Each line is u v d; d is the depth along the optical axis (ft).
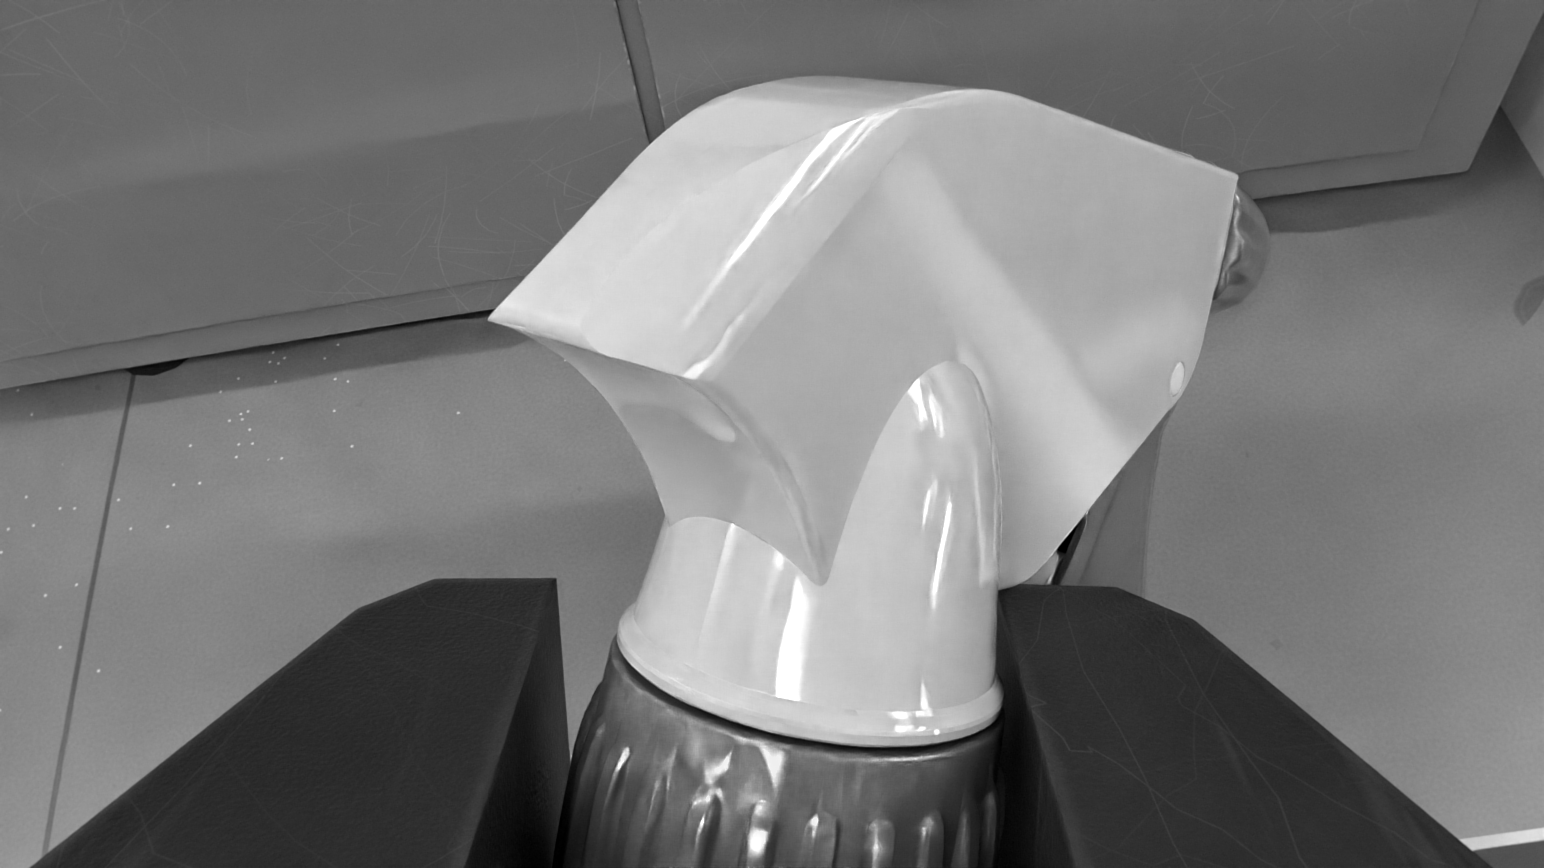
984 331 0.287
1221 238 0.386
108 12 3.613
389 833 0.244
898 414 0.267
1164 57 4.206
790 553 0.263
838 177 0.235
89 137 3.991
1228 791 0.257
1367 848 0.241
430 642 0.307
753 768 0.264
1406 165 4.796
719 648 0.270
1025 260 0.294
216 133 4.046
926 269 0.263
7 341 4.760
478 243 4.620
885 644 0.266
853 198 0.238
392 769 0.262
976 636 0.281
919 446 0.267
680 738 0.270
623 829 0.281
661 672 0.276
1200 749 0.270
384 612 0.320
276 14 3.697
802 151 0.232
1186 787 0.259
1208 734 0.275
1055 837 0.256
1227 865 0.237
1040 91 4.285
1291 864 0.237
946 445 0.270
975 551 0.277
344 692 0.288
